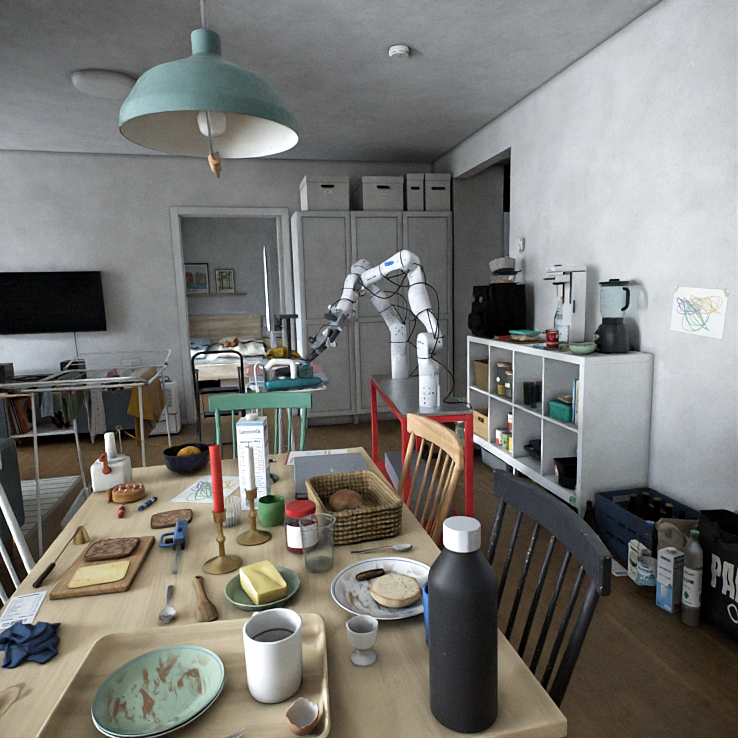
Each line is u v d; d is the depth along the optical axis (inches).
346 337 204.74
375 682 31.32
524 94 149.48
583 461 109.38
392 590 38.73
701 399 98.91
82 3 98.46
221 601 39.91
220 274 354.62
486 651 27.17
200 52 42.45
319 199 196.36
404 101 151.70
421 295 97.49
